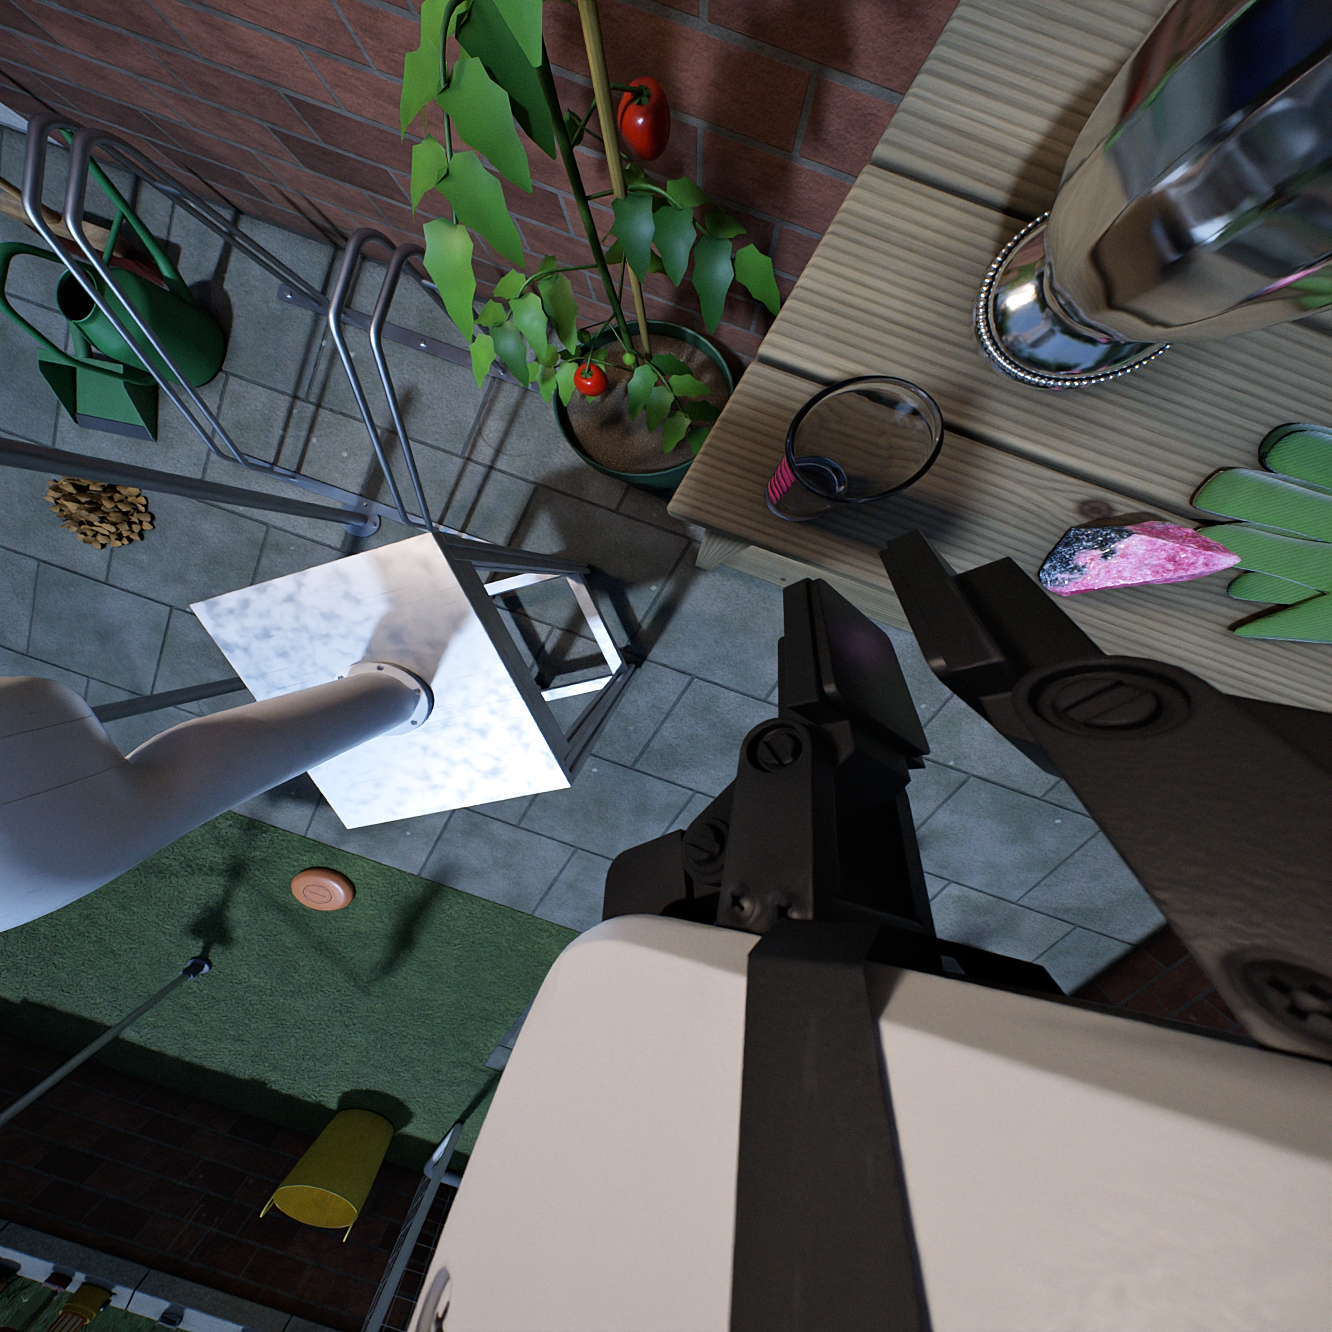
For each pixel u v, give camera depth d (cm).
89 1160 161.5
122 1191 157.7
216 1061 176.6
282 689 48.4
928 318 17.8
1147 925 121.5
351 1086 173.6
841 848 5.8
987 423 18.6
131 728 133.3
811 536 20.5
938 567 5.4
